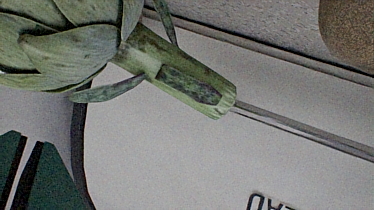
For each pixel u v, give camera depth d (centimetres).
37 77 23.1
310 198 34.1
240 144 35.4
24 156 41.4
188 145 37.1
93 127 40.5
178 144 37.5
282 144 34.3
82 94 25.5
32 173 13.5
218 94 26.4
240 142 35.4
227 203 37.1
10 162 13.2
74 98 25.6
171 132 37.5
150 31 26.1
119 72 38.7
